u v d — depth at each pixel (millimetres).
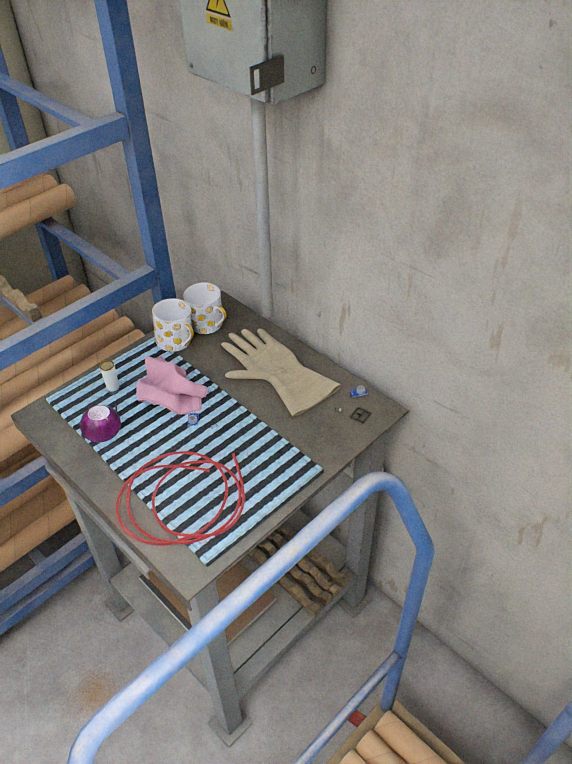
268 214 1261
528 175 894
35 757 1596
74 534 2038
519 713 1647
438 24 874
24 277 2094
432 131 968
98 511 1169
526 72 823
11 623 1691
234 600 800
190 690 1702
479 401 1193
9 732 1637
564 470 1129
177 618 1629
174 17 1247
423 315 1182
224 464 1210
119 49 1126
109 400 1329
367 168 1096
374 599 1870
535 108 838
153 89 1418
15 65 1751
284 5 926
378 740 1369
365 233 1180
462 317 1116
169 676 747
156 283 1469
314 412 1302
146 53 1369
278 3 917
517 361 1079
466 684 1700
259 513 1134
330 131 1113
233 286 1603
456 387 1217
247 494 1162
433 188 1020
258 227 1279
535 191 899
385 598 1871
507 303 1032
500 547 1374
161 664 747
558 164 855
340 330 1384
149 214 1352
